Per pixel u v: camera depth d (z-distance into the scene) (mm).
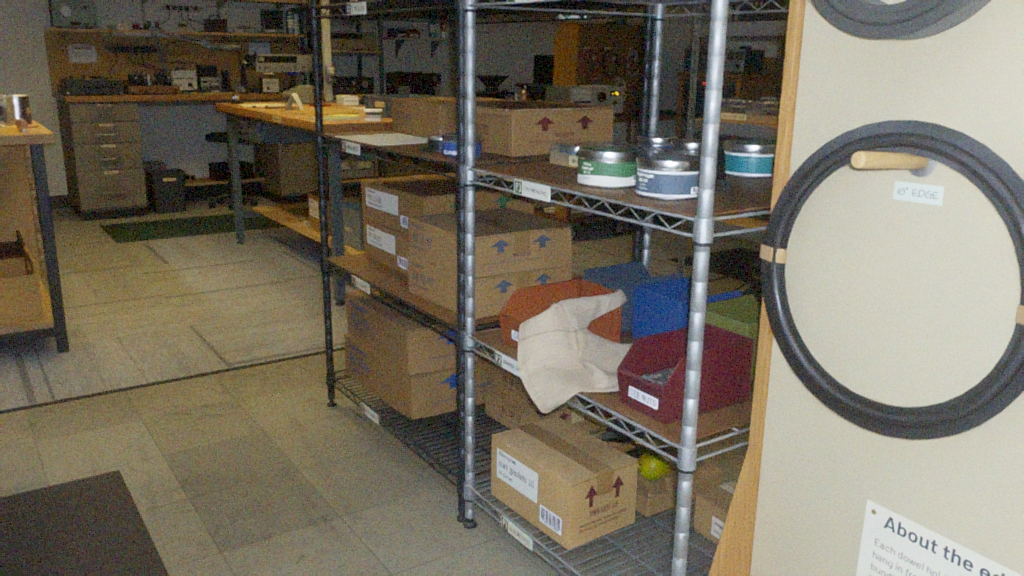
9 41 6002
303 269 4729
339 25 7298
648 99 2231
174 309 3965
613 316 1944
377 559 2031
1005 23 1071
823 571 1425
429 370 2509
